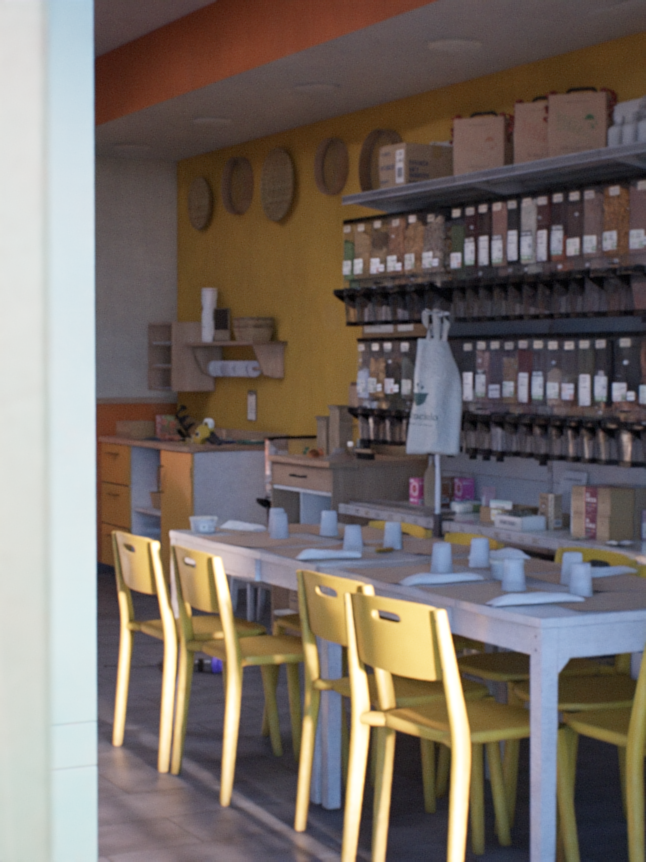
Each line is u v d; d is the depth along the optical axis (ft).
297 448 31.580
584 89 21.276
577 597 14.506
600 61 23.032
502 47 23.354
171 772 18.610
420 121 27.344
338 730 17.106
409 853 15.631
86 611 5.490
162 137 32.802
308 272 31.037
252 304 33.246
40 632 1.123
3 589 1.111
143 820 16.744
